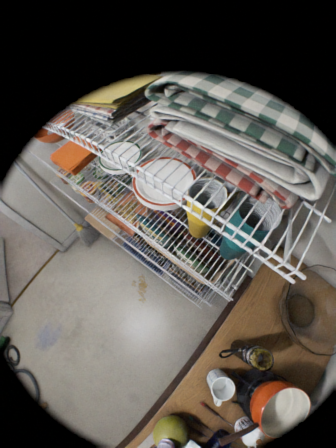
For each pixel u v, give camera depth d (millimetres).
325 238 572
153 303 1572
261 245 225
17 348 1420
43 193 1073
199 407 587
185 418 575
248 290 711
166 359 1443
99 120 291
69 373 1386
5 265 1651
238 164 224
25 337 1455
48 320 1509
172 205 563
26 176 911
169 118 223
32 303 1548
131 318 1533
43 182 1107
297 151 164
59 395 1325
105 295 1586
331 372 586
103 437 1234
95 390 1356
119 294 1591
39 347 1437
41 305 1546
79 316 1528
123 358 1438
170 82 166
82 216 1642
